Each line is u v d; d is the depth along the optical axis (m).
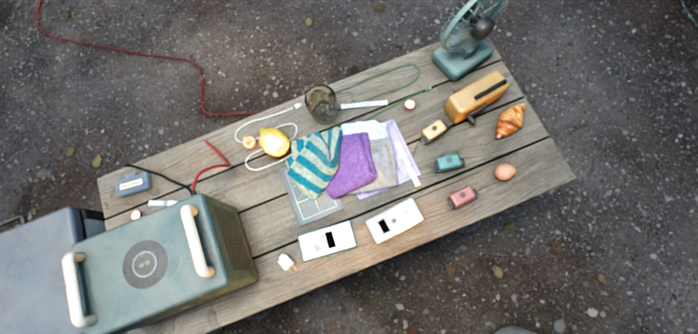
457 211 0.957
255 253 0.971
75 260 0.751
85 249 0.782
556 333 1.564
